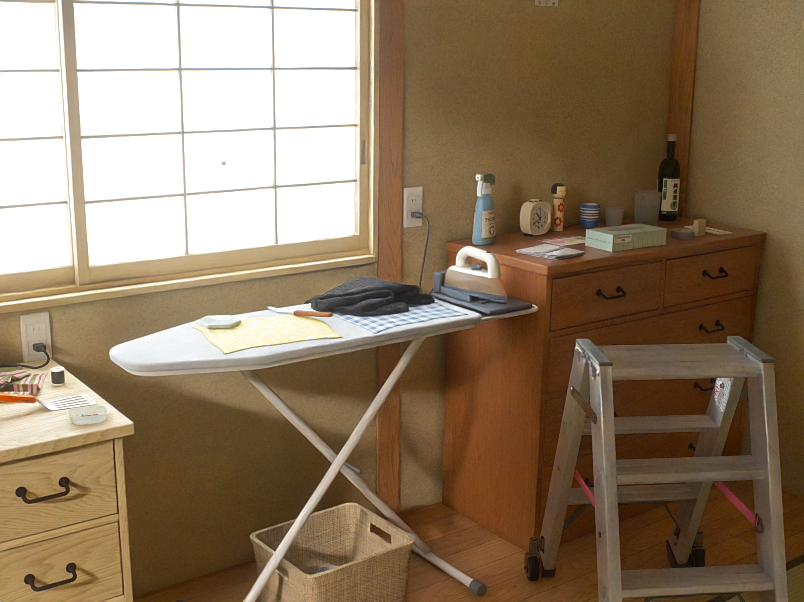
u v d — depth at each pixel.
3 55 2.362
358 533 2.893
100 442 2.051
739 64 3.403
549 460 2.986
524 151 3.286
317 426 3.023
